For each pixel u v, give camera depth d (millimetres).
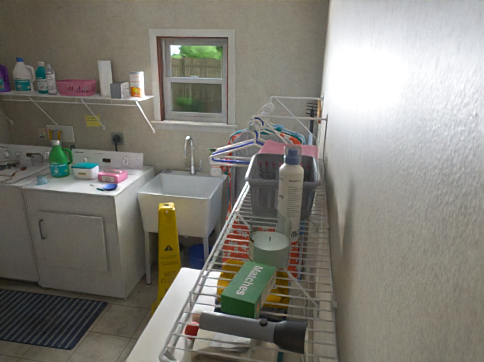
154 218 2881
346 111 736
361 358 379
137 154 3133
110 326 2666
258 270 677
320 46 2792
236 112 3076
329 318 748
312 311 1382
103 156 3187
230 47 2905
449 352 170
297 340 518
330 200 973
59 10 3066
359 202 474
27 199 2771
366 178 435
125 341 2533
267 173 1252
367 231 401
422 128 237
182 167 3331
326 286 883
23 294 2985
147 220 2901
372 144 413
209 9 2850
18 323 2674
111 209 2663
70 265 2873
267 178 1167
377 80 414
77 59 3177
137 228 3033
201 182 3199
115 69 3144
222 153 1673
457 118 182
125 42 3053
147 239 2986
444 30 211
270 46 2857
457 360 161
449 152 189
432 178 211
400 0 330
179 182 3237
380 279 321
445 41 208
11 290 3030
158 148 3313
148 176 3167
